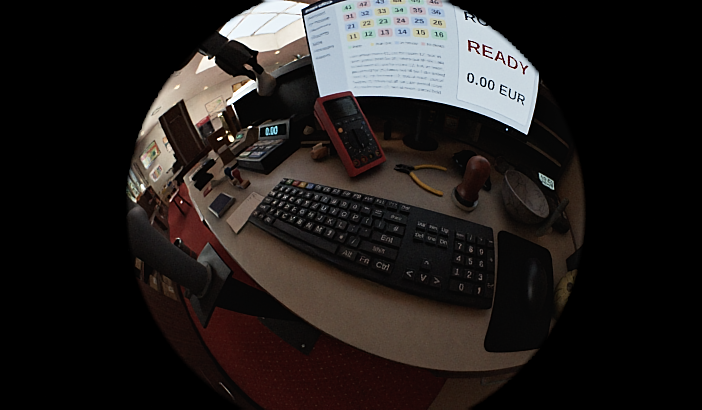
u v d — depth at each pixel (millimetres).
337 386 457
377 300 169
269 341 642
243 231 265
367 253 196
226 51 131
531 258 129
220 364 409
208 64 1179
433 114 438
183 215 1708
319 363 566
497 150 372
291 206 263
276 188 304
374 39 170
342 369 539
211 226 290
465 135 443
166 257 148
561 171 167
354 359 580
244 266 214
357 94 295
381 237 203
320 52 223
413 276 164
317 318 160
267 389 377
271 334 678
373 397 389
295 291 185
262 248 235
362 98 301
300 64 358
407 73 213
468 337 111
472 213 229
